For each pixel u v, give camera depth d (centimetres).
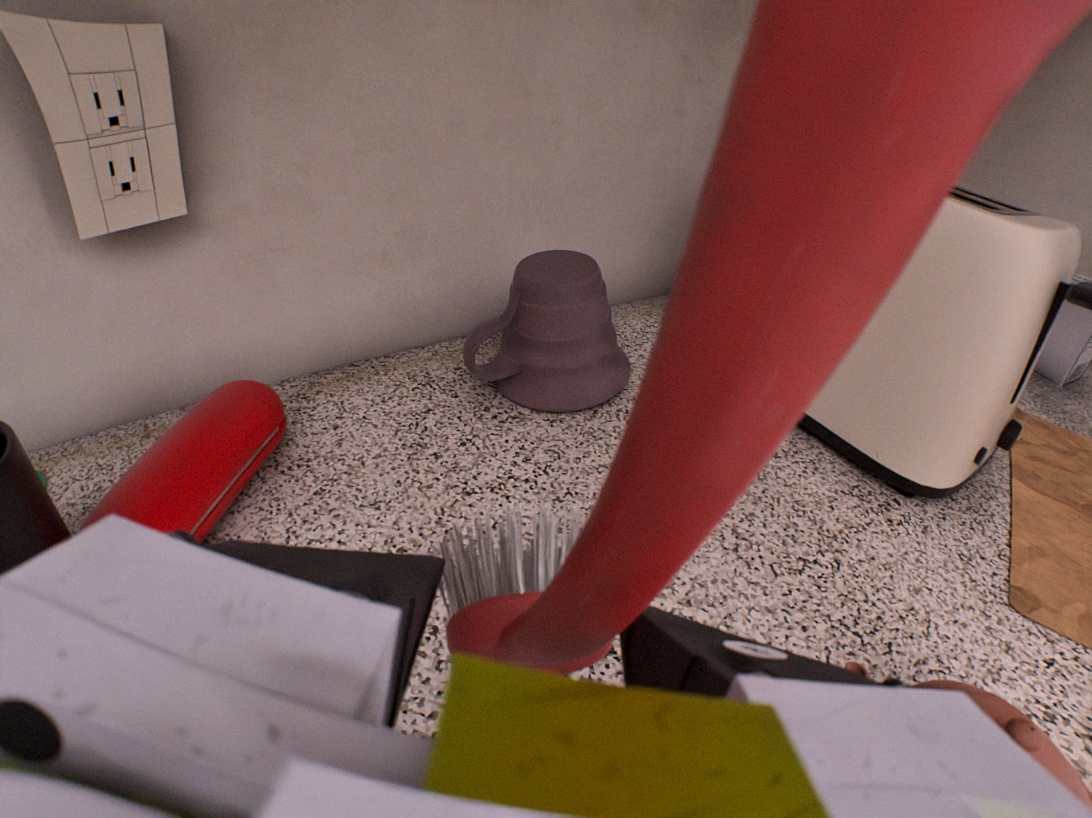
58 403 32.5
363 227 39.7
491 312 49.7
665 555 7.3
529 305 37.1
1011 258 23.9
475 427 38.0
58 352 31.0
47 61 21.5
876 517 31.8
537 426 38.4
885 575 27.8
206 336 37.1
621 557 7.4
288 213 36.1
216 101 29.5
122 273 31.4
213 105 29.5
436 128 38.5
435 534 29.7
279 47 29.7
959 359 27.6
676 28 43.6
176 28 25.8
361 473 33.4
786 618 25.6
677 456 6.0
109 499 24.3
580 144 45.5
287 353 41.4
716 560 28.9
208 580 5.8
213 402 31.7
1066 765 13.7
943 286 27.1
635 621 11.6
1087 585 26.2
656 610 12.1
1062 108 53.0
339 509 30.7
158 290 33.5
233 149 31.8
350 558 9.7
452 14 34.2
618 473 6.8
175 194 28.5
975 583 26.9
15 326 28.6
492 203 44.2
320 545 28.4
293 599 6.0
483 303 48.8
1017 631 23.8
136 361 34.8
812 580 27.7
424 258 43.6
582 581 8.1
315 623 5.7
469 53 36.6
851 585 27.3
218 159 31.5
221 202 33.1
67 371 32.0
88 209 25.8
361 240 40.1
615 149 47.5
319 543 28.5
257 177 33.6
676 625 10.5
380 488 32.4
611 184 49.3
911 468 32.0
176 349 36.2
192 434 28.8
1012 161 58.8
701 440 5.8
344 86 33.5
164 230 31.8
